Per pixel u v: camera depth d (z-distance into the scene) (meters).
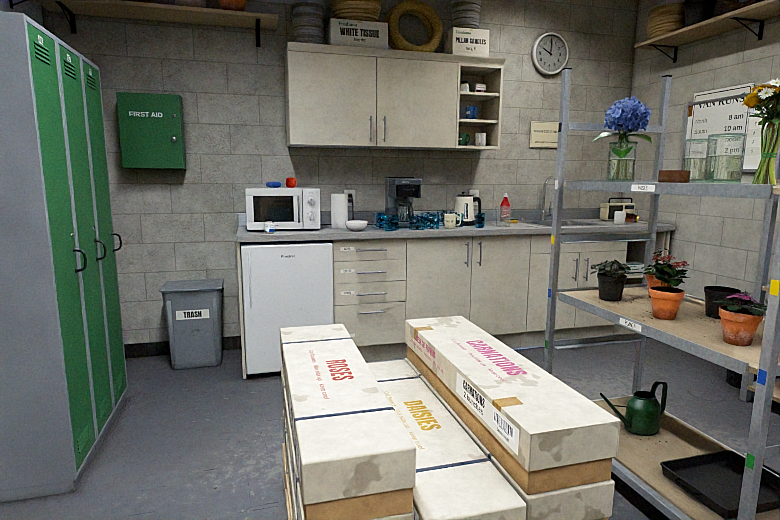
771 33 3.052
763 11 2.923
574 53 3.994
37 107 1.783
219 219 3.487
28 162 1.777
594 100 4.112
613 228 3.632
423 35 3.651
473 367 1.614
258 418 2.626
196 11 2.993
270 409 2.728
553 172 4.122
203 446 2.352
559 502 1.258
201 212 3.448
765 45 3.090
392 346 3.437
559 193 2.238
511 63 3.867
